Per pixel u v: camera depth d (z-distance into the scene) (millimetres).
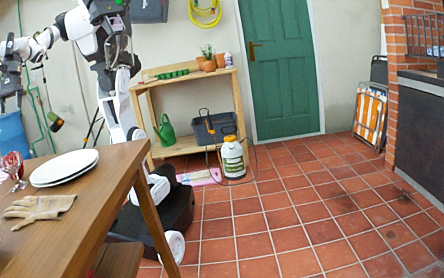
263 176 2054
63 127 2610
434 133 1156
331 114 2637
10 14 2079
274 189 1840
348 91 2550
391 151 1676
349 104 2600
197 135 2247
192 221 1626
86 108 2508
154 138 2685
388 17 1346
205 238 1445
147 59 2403
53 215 432
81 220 434
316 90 2596
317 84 2582
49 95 2473
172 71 2266
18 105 693
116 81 1169
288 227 1417
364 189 1593
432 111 1148
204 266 1226
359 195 1544
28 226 418
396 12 1290
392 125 1619
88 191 552
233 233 1453
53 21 2185
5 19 2092
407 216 1212
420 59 1398
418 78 1212
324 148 2353
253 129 2693
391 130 1642
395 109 1546
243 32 2385
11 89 675
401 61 1408
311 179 1873
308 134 2742
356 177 1761
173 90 2520
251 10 2320
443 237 949
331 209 1483
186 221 1486
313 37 2382
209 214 1675
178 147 2358
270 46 2437
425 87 1167
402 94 1435
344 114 2639
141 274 1201
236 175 2050
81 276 400
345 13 2256
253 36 2400
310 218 1449
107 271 672
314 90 2595
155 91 2517
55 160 732
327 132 2706
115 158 744
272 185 1898
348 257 1082
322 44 2379
